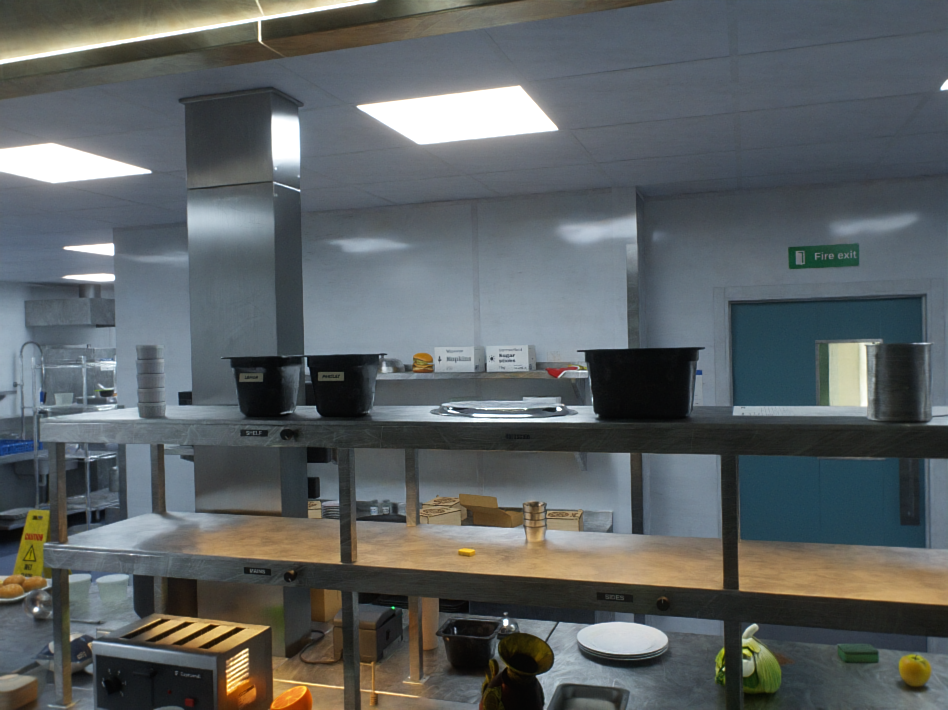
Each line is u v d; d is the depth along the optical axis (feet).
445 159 11.428
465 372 13.712
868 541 13.963
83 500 22.638
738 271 14.309
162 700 6.413
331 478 15.540
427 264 14.868
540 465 14.280
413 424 6.033
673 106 9.097
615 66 7.734
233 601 8.341
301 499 8.517
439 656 8.082
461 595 5.940
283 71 7.649
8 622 9.411
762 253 14.182
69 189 12.909
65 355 29.501
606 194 13.850
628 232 13.747
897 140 10.900
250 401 6.663
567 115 9.358
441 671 7.708
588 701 6.098
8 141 9.938
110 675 6.586
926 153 11.734
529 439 5.764
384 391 15.172
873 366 5.256
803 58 7.630
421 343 14.929
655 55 7.461
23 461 27.747
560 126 9.811
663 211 14.686
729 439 5.349
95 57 3.516
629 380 5.765
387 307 15.125
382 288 15.150
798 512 14.299
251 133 8.186
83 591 10.573
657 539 6.770
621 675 7.521
